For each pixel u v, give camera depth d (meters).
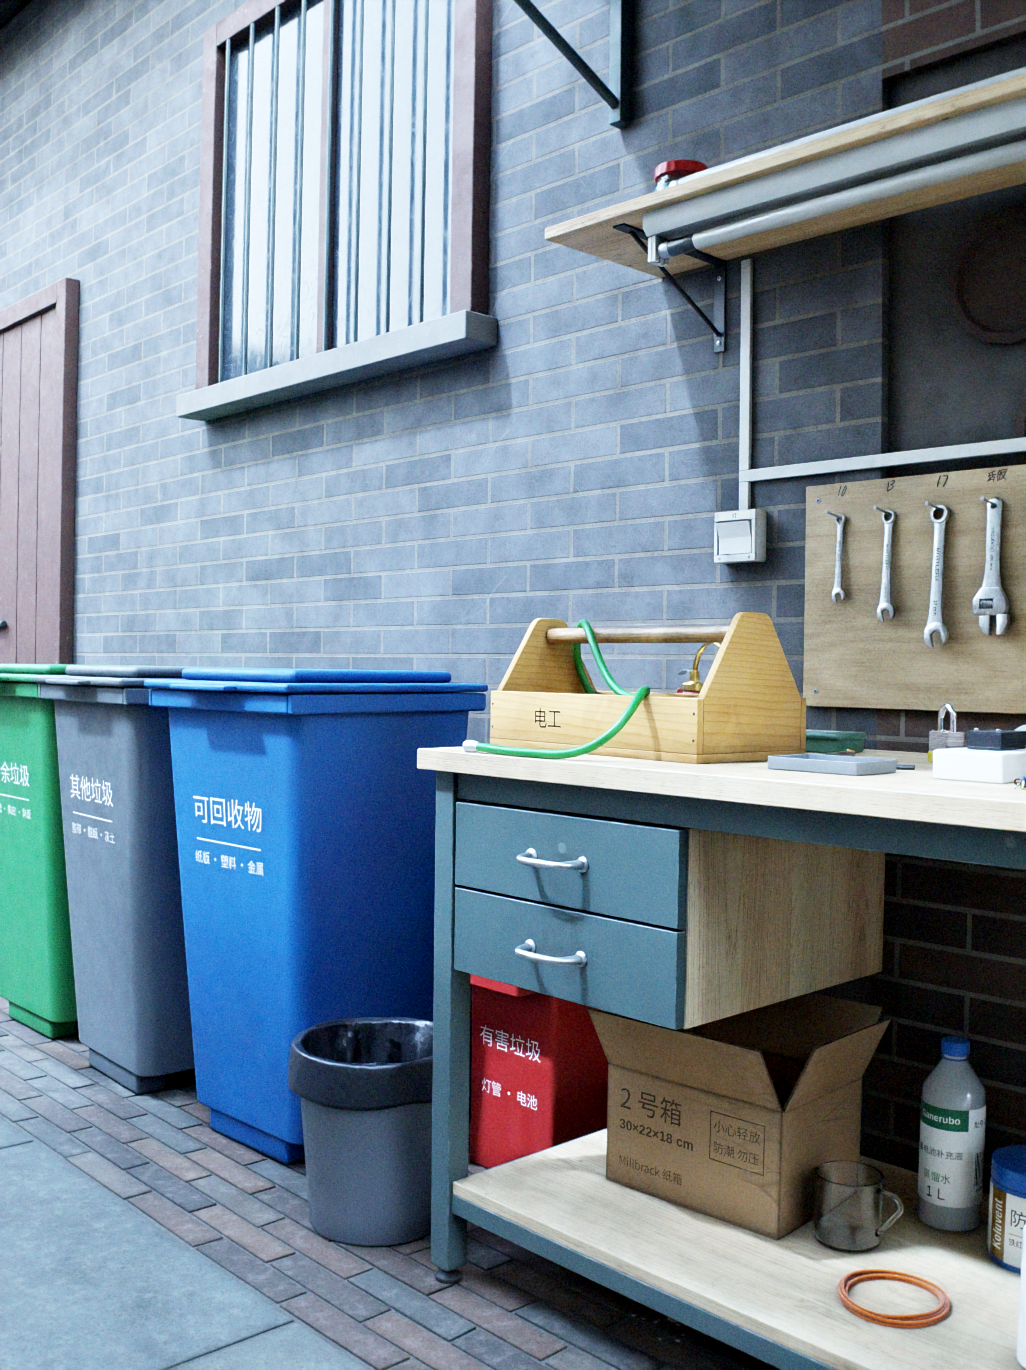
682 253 1.989
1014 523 1.839
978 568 1.880
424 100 2.770
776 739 1.758
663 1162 1.822
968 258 1.911
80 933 2.852
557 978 1.718
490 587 2.685
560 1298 1.851
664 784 1.554
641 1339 1.737
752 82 2.191
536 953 1.691
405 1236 2.021
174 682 2.427
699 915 1.594
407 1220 2.019
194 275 3.595
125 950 2.672
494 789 1.817
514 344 2.631
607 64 2.440
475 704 2.506
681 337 2.310
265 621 3.317
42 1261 1.928
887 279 2.022
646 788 1.575
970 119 1.603
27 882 3.101
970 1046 1.902
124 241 3.915
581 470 2.493
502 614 2.658
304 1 3.115
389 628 2.935
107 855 2.713
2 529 4.533
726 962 1.634
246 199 3.300
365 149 2.987
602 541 2.453
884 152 1.694
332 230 3.076
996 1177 1.625
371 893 2.368
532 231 2.592
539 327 2.578
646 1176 1.844
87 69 4.129
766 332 2.174
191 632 3.597
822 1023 1.929
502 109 2.658
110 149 3.995
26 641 4.372
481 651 2.706
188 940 2.503
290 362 3.074
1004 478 1.849
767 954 1.694
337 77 3.072
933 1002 1.948
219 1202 2.171
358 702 2.295
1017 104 1.556
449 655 2.781
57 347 4.151
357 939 2.352
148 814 2.618
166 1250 1.980
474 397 2.722
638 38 2.381
